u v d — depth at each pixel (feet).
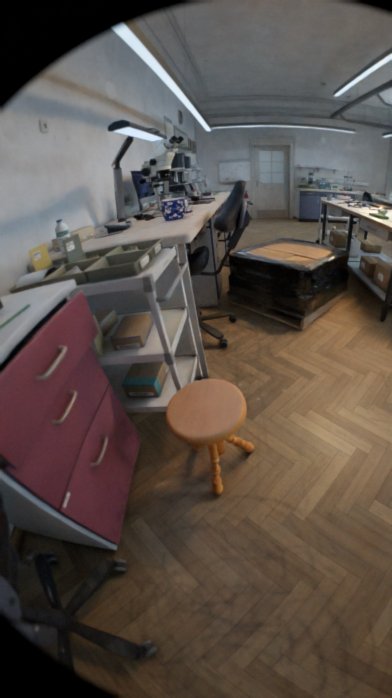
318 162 19.213
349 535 3.098
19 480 1.410
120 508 2.925
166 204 4.491
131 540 2.950
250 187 20.360
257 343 6.648
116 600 2.242
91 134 4.488
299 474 3.896
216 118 16.055
